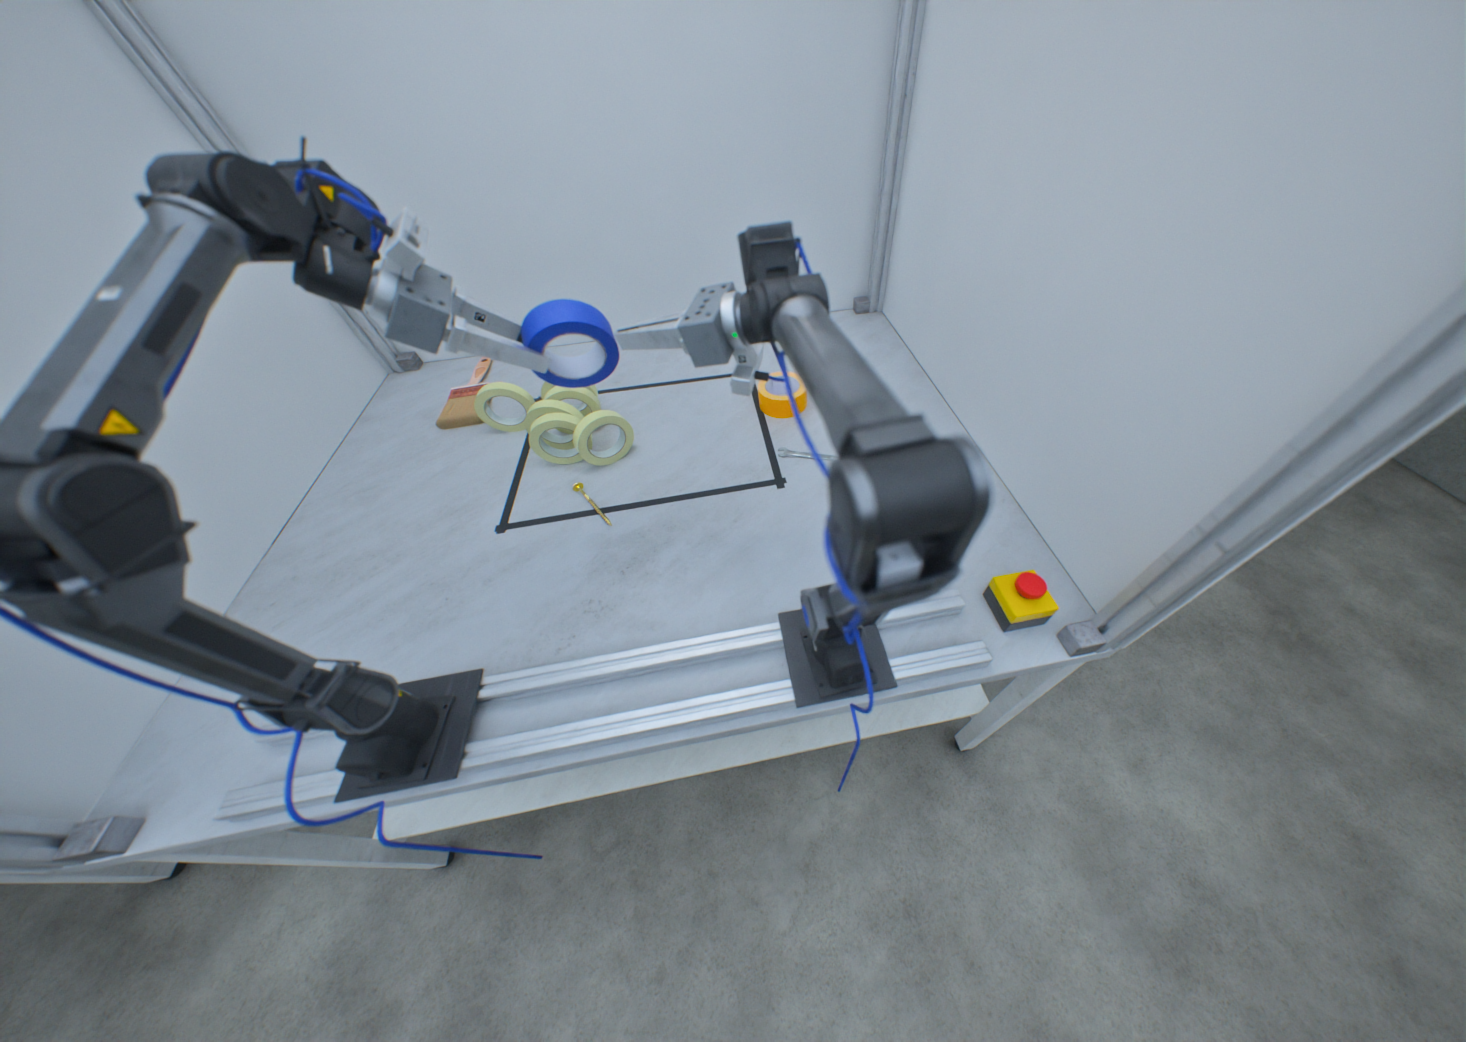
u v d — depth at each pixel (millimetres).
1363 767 1138
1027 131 664
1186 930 959
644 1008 914
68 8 674
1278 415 421
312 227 427
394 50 810
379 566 794
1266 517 409
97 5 698
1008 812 1104
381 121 874
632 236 1099
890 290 1245
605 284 1170
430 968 963
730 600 726
